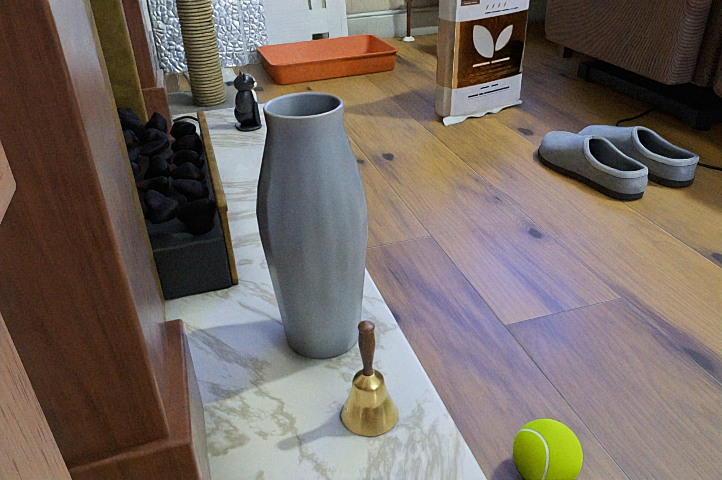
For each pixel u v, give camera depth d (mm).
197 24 1505
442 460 574
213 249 796
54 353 395
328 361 698
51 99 321
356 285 663
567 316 831
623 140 1219
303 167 577
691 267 922
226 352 718
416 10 2312
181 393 496
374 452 585
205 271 809
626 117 1489
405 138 1424
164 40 1969
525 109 1568
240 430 615
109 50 1010
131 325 402
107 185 377
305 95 622
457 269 941
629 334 794
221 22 1999
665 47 1275
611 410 684
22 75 312
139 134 983
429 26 2354
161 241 791
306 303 650
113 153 430
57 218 353
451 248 995
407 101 1660
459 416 685
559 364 751
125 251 400
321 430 611
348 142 607
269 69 1893
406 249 998
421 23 2339
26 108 320
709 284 882
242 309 790
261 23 2035
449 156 1323
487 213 1093
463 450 583
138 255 463
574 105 1580
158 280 774
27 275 364
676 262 935
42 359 395
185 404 485
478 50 1448
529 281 906
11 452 155
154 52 1811
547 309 846
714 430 654
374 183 1219
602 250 972
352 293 665
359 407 598
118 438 444
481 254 976
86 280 377
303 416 628
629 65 1385
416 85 1786
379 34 2312
